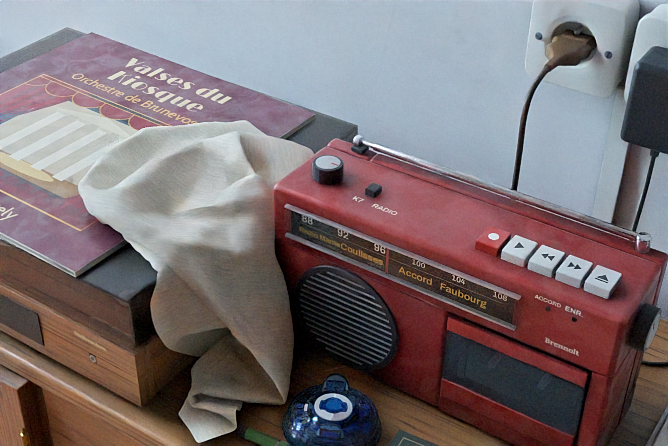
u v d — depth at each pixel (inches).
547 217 30.88
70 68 41.73
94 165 33.87
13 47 52.86
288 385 33.04
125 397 32.65
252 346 32.09
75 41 43.85
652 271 28.76
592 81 33.38
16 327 34.46
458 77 38.02
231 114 38.74
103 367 32.51
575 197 37.67
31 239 31.97
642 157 35.29
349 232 31.01
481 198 31.75
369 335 32.97
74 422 35.04
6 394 35.55
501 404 31.08
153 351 31.87
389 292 31.54
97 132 37.49
